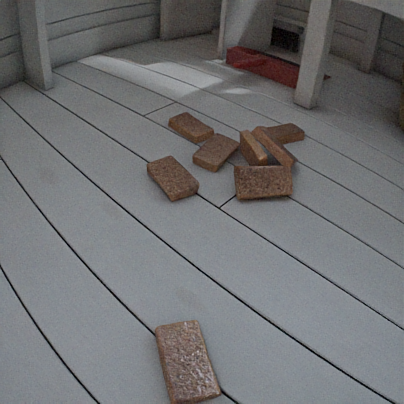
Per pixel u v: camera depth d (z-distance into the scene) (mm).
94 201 426
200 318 311
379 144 596
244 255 374
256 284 345
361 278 352
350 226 417
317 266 365
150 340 289
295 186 474
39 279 327
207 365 261
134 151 517
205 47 985
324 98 739
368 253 382
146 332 295
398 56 933
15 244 359
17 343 265
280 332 302
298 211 434
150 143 535
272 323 313
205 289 337
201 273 353
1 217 390
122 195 438
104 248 369
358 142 591
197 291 335
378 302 326
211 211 425
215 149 503
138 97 668
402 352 274
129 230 392
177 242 383
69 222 395
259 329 304
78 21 809
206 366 260
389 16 871
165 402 243
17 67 732
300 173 499
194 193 444
